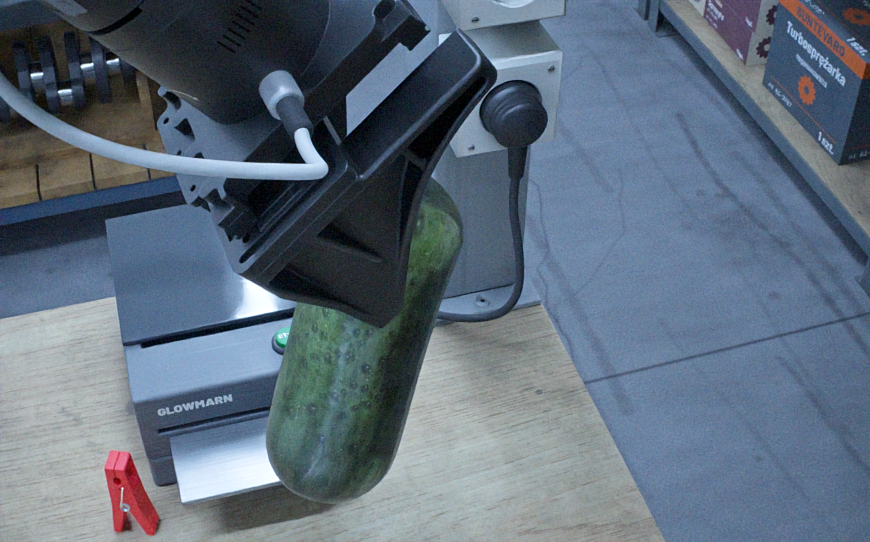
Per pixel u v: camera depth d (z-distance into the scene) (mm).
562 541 707
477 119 697
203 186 356
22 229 2233
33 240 2208
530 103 676
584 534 711
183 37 323
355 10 345
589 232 2221
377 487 738
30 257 2172
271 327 725
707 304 2075
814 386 1927
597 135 2451
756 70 2464
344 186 348
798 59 2267
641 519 719
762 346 1997
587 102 2542
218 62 333
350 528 715
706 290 2102
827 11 2189
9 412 782
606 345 2002
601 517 720
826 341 2005
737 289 2104
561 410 785
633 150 2413
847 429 1856
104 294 2097
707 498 1760
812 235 2215
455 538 710
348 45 340
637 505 727
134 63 337
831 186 2168
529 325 845
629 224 2238
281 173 308
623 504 727
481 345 830
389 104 355
